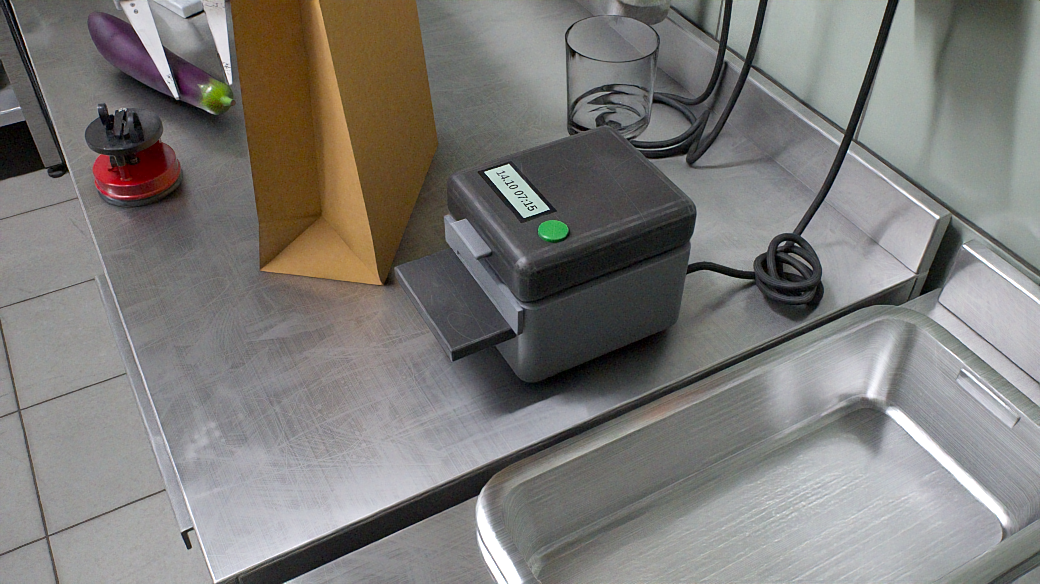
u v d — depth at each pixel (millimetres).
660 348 723
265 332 731
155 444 724
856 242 815
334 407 678
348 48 659
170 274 776
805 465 599
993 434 569
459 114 950
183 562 1533
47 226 2132
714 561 550
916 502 581
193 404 679
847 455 605
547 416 674
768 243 813
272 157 709
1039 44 652
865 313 607
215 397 684
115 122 821
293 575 613
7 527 1576
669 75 1006
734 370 571
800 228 791
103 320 1923
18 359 1844
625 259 645
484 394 688
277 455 647
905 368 615
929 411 607
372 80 712
